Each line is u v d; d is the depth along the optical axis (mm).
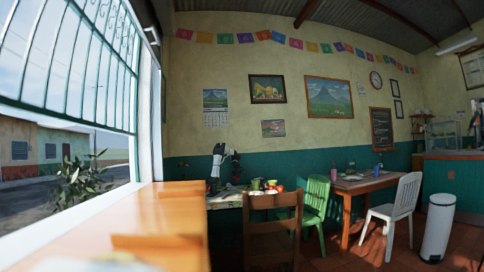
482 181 771
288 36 2240
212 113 2116
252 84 2175
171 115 2068
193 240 356
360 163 2308
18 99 288
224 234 2075
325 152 2247
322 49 2288
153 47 1028
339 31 2376
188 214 570
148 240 347
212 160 2096
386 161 2375
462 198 1091
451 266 607
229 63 2161
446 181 1415
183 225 478
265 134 2169
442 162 1509
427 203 1719
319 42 2316
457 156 1242
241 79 2168
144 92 1267
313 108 2248
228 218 2087
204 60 2132
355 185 1509
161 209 623
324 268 1412
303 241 2021
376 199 2329
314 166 2223
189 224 485
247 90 2170
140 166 1245
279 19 2265
